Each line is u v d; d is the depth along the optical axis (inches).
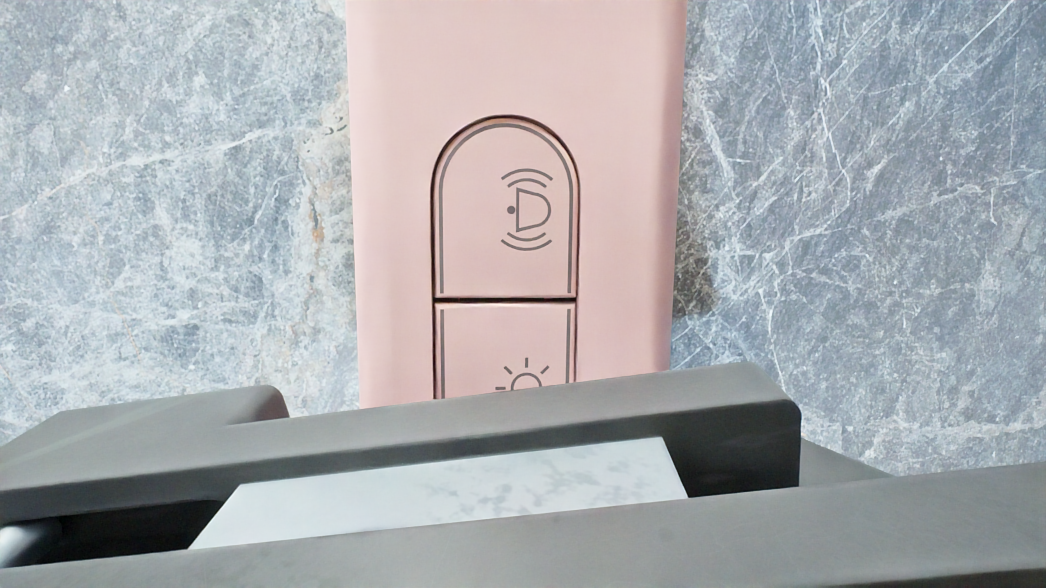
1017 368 6.79
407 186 2.50
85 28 5.42
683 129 6.03
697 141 6.06
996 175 6.40
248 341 5.99
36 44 5.40
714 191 6.16
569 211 2.59
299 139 5.73
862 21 6.02
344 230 5.90
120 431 2.14
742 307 6.39
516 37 2.45
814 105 6.11
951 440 6.86
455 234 2.56
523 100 2.49
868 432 6.75
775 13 5.93
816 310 6.47
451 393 2.68
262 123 5.68
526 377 2.69
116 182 5.65
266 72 5.61
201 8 5.48
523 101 2.49
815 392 6.62
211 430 2.01
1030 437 6.95
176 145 5.64
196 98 5.59
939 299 6.57
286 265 5.90
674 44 2.53
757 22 5.93
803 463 2.63
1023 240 6.55
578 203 2.66
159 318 5.88
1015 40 6.19
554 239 2.61
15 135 5.51
